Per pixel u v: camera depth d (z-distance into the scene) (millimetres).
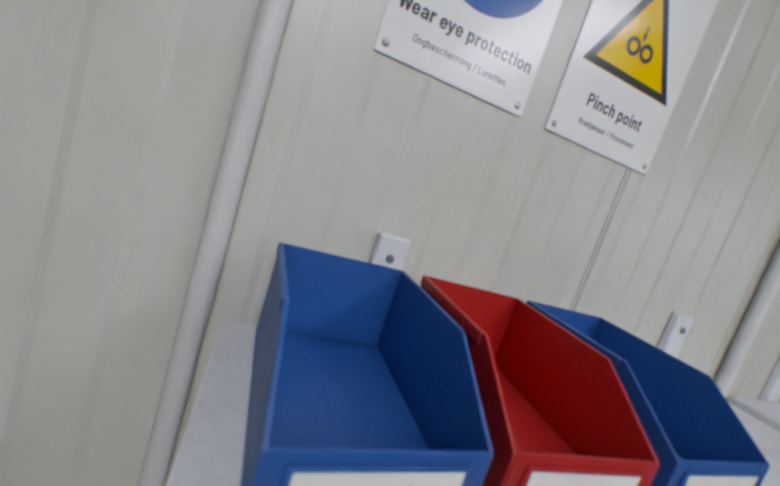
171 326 291
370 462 148
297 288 288
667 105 392
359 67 290
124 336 282
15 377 266
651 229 431
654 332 477
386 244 319
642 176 408
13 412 271
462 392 199
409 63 299
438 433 209
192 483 152
